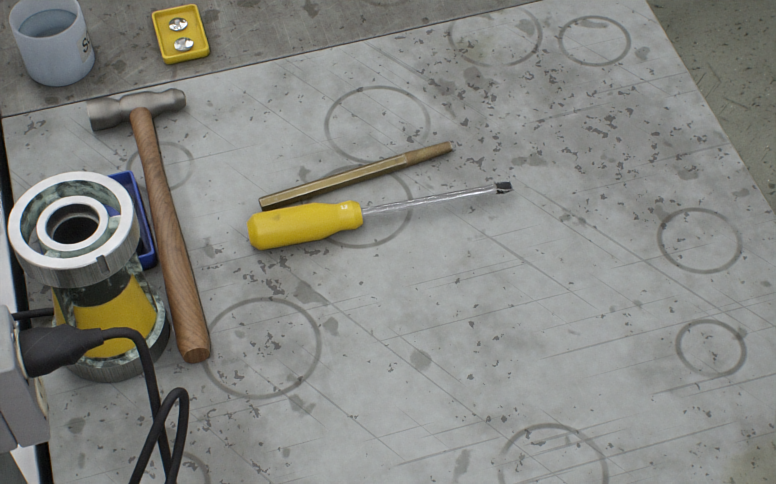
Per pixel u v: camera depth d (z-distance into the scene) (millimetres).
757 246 1210
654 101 1325
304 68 1369
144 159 1269
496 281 1195
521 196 1255
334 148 1300
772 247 1209
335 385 1133
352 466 1085
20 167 1297
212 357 1155
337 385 1133
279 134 1314
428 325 1168
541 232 1228
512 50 1376
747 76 2571
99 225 1031
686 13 2684
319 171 1282
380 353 1152
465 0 1424
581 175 1269
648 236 1221
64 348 865
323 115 1328
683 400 1114
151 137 1285
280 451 1096
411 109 1329
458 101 1334
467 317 1172
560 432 1099
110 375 1129
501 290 1189
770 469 1073
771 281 1186
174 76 1367
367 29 1402
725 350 1143
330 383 1135
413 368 1141
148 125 1295
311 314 1179
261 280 1204
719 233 1221
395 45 1386
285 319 1177
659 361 1138
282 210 1213
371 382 1134
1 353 843
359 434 1103
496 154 1289
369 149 1298
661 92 1332
